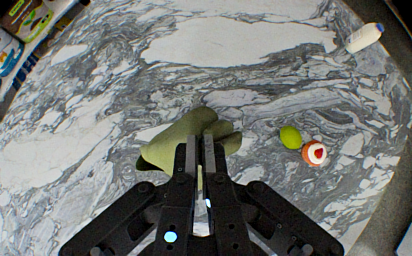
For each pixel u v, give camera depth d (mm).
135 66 590
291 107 627
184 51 597
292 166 636
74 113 583
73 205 596
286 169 635
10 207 576
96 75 582
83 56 575
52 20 757
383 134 660
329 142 642
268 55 614
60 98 576
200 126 223
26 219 584
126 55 586
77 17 562
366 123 651
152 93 598
